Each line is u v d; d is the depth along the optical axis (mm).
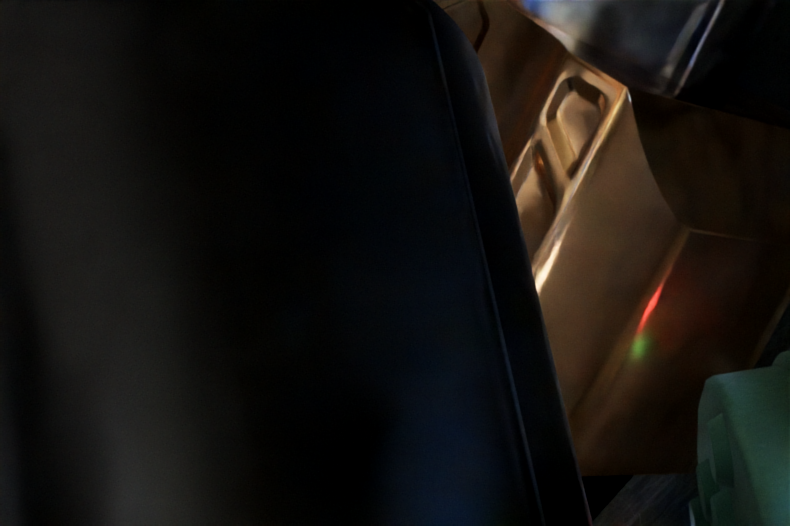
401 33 104
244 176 93
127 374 87
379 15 104
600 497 2128
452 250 97
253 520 83
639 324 995
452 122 103
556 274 970
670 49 1032
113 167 94
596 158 954
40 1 101
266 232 92
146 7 99
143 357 88
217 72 97
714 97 1054
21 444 88
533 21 1011
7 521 86
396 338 91
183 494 84
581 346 985
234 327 88
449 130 103
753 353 1098
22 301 92
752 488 76
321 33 100
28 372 89
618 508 1738
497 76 1024
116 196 93
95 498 85
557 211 965
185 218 92
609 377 1002
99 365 88
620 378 1009
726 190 1013
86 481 85
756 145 1042
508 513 89
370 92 100
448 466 88
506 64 1020
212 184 93
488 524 87
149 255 91
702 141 998
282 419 86
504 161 110
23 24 100
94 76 97
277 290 90
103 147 95
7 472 87
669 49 1032
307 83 98
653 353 1019
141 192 93
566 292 973
